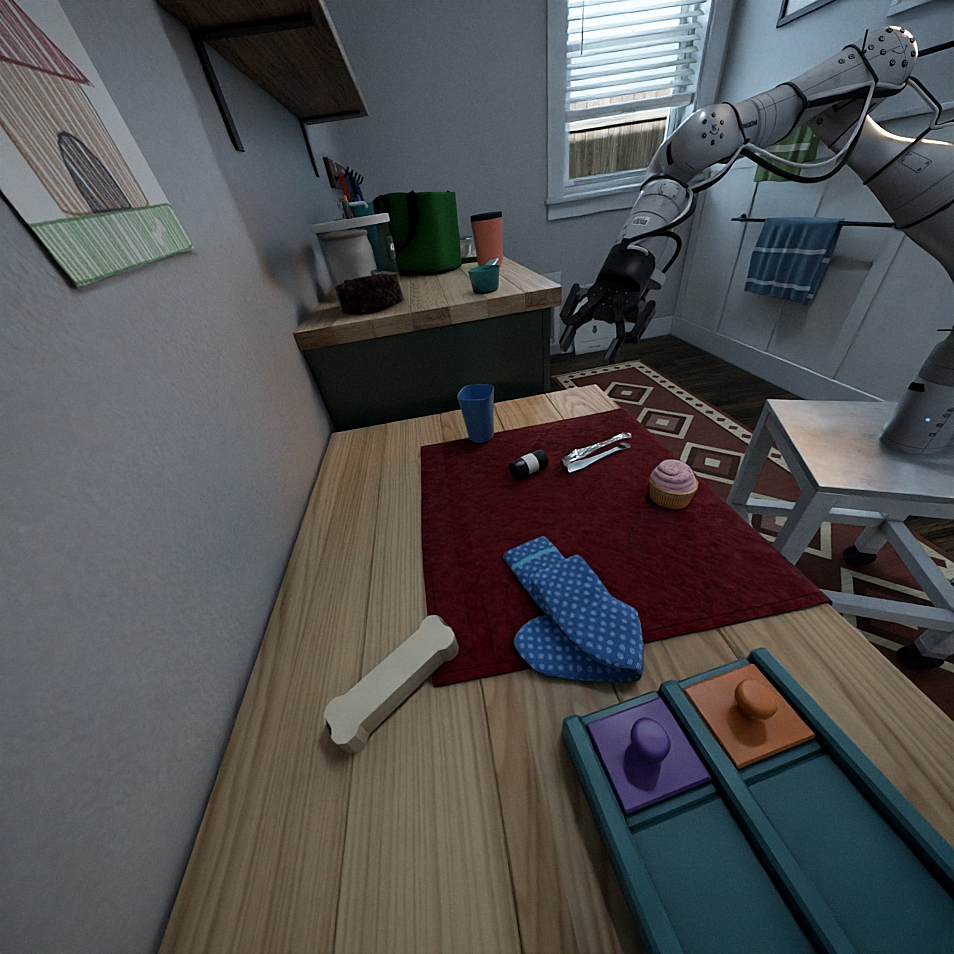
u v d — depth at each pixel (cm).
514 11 179.6
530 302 77.0
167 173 44.1
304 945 24.8
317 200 115.7
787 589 39.8
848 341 166.7
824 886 22.5
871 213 150.2
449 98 194.2
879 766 28.1
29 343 25.5
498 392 89.5
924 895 21.7
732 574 42.2
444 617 42.5
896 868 22.7
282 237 78.6
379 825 29.1
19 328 25.1
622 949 23.0
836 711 31.2
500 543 50.3
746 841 24.4
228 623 39.7
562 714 33.6
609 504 53.6
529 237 237.7
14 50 28.3
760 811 24.5
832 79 52.0
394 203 103.3
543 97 199.4
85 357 29.4
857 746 26.7
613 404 77.6
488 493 59.1
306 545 55.5
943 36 122.4
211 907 26.7
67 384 27.6
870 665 33.5
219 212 54.5
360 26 175.2
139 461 32.5
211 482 41.4
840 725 30.4
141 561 30.8
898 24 132.3
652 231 51.6
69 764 23.2
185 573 35.2
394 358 80.8
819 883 22.6
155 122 43.7
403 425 82.2
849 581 109.7
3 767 20.1
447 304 76.1
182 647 33.3
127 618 28.7
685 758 27.6
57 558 24.7
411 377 84.0
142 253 37.0
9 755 20.5
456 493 60.2
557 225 236.1
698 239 244.2
